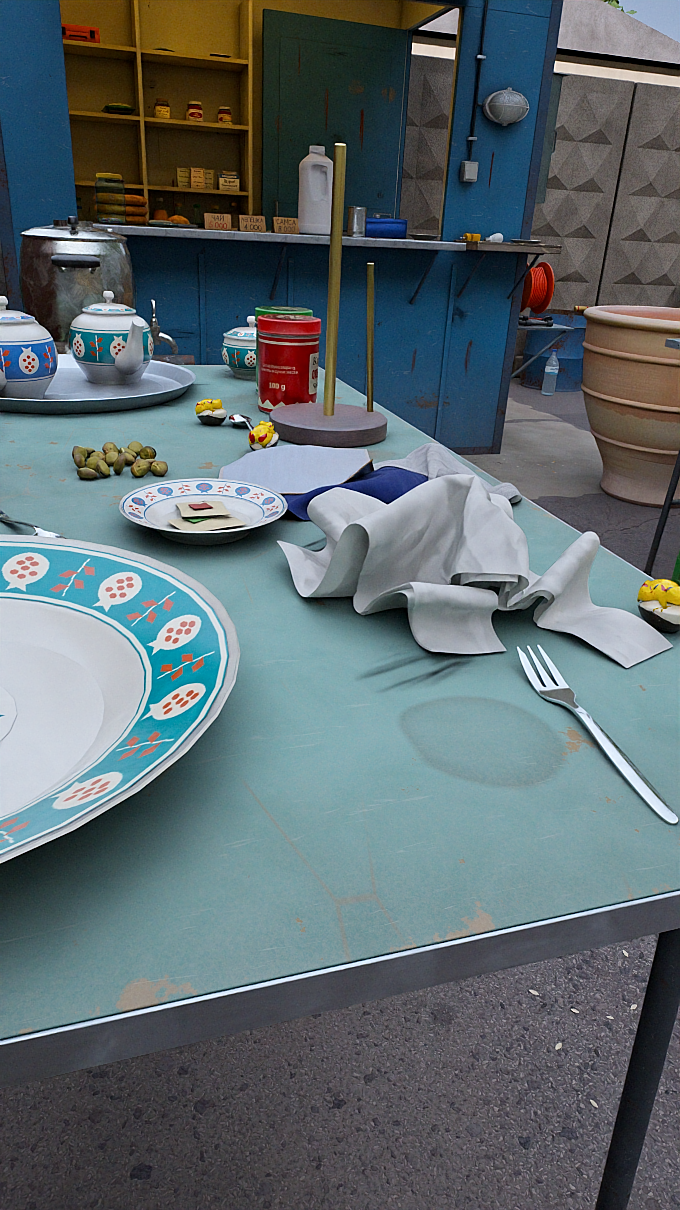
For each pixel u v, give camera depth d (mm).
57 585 481
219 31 4270
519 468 3670
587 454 3977
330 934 289
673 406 2906
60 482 761
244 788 362
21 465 805
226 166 4557
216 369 1390
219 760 380
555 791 371
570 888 316
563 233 5695
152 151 4419
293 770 375
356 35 4343
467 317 3551
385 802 358
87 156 4341
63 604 470
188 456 867
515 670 473
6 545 502
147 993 263
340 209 882
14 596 476
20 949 277
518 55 3146
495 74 3152
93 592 473
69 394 1121
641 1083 549
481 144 3251
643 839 344
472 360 3646
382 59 4436
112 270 1504
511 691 451
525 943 301
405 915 299
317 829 339
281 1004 276
